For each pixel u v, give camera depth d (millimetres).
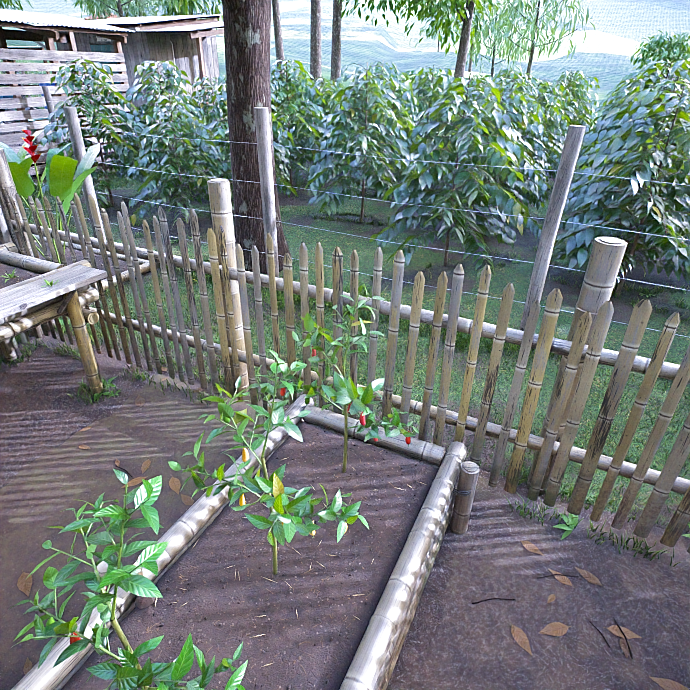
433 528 1624
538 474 2020
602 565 1858
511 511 2072
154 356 2838
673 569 1848
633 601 1734
